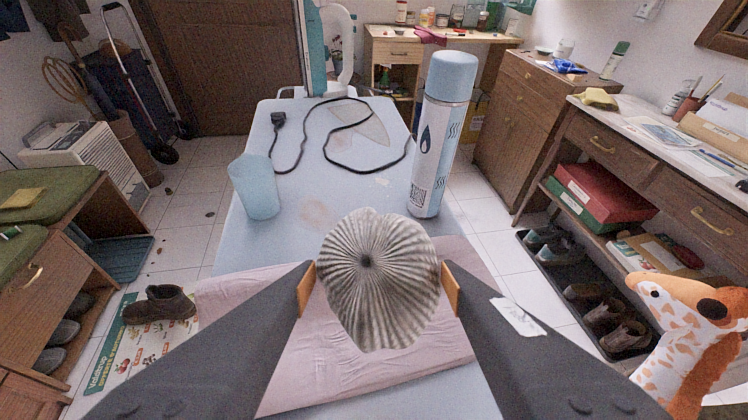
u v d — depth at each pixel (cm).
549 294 140.9
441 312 34.1
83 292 122.8
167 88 200.3
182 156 209.2
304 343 30.5
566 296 136.9
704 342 65.2
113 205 138.2
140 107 176.1
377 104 78.8
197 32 182.0
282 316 10.3
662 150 89.9
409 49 181.2
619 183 127.9
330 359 29.5
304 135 63.3
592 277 149.4
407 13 193.7
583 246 156.1
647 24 119.9
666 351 72.4
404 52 181.9
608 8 135.2
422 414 27.0
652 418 6.0
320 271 15.1
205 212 168.6
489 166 196.5
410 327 13.3
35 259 92.3
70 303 104.3
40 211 100.9
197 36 183.5
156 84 198.4
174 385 6.8
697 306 61.8
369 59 191.1
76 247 109.0
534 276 148.3
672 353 71.0
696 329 65.8
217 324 9.3
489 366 8.8
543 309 134.7
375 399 27.7
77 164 126.6
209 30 182.6
